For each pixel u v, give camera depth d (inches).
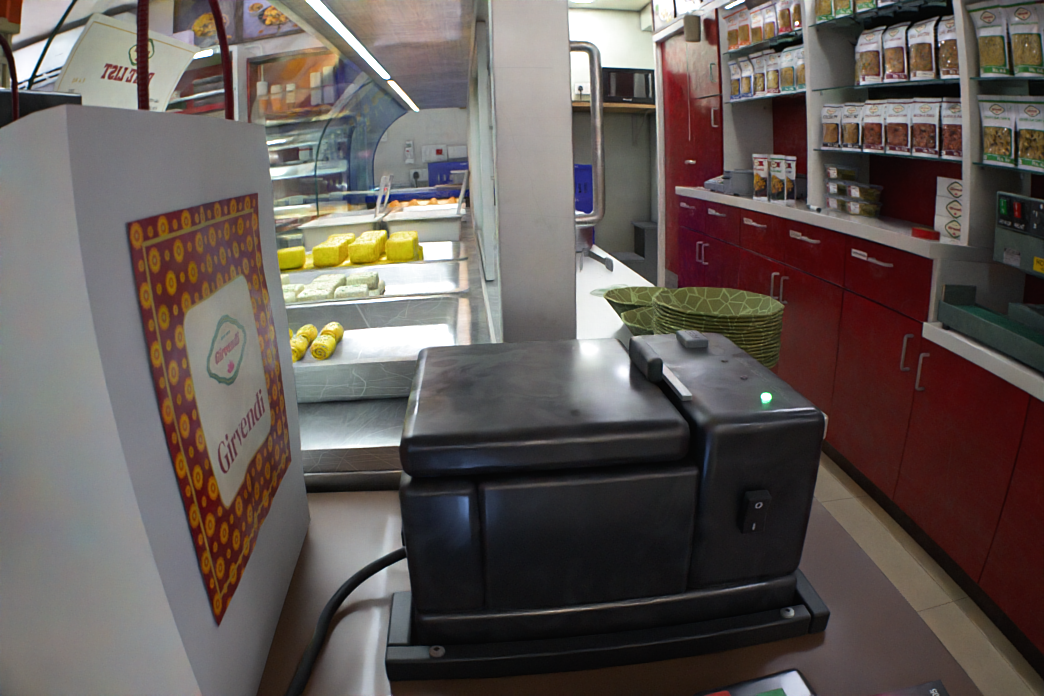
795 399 11.54
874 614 12.32
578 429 10.87
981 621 50.20
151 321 8.00
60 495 7.17
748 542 11.75
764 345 20.02
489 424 11.07
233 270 11.75
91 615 7.63
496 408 11.74
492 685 11.53
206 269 10.13
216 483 9.96
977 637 48.26
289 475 15.28
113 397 6.88
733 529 11.61
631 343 13.84
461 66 56.32
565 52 15.52
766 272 99.96
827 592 13.31
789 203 97.42
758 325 19.60
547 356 14.55
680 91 148.58
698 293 23.31
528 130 16.22
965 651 46.98
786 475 11.30
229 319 11.31
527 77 15.71
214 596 9.46
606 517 11.31
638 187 204.41
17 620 7.79
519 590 11.72
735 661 11.65
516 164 16.52
